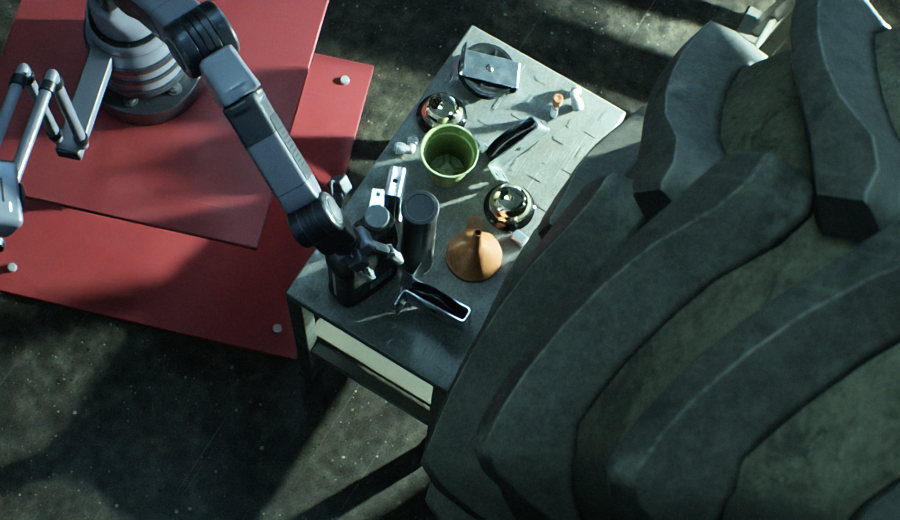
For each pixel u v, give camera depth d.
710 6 3.107
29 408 2.735
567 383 1.529
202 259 2.841
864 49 1.551
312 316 2.457
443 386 2.281
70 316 2.801
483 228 2.372
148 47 2.258
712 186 1.456
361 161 2.942
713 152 1.592
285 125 2.459
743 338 1.306
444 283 2.338
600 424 1.498
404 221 2.141
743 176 1.431
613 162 1.942
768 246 1.432
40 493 2.683
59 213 2.856
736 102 1.686
